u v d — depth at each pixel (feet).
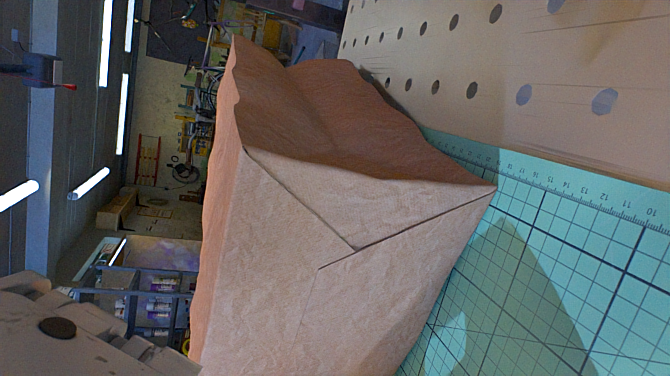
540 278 0.637
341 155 0.901
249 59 1.211
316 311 0.812
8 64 7.358
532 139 0.706
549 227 0.634
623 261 0.518
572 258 0.588
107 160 18.597
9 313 0.211
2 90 8.977
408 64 1.232
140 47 20.257
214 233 0.815
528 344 0.642
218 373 0.846
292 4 7.665
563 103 0.654
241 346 0.818
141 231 17.845
